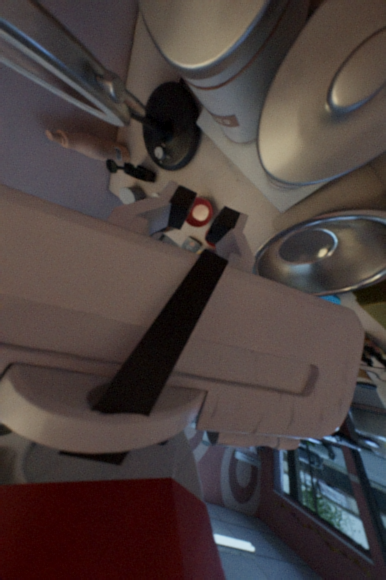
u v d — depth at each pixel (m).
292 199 0.262
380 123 0.083
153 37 0.090
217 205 0.377
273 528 3.333
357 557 2.588
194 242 0.472
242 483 3.751
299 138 0.097
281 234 0.265
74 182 0.371
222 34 0.081
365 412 2.500
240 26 0.078
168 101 0.260
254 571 2.111
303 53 0.077
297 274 0.403
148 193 0.421
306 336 0.055
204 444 3.725
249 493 3.723
